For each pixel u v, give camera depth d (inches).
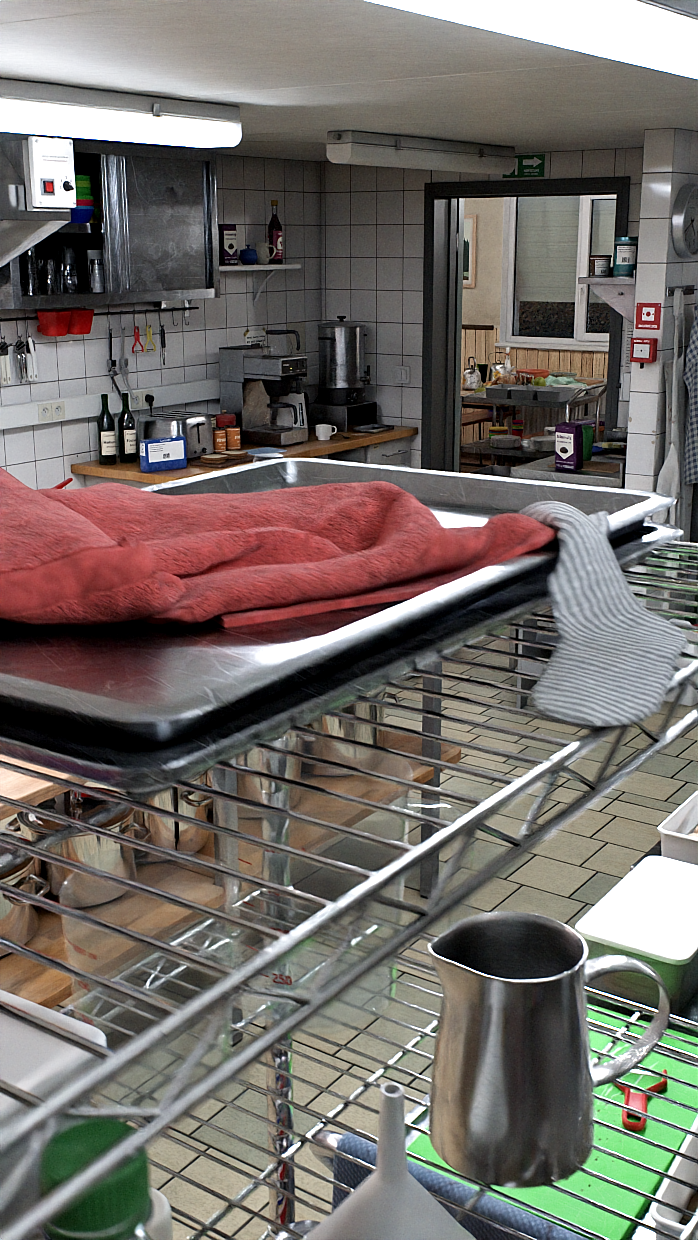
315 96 150.90
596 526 30.11
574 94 150.41
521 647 213.45
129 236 218.75
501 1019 32.78
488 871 20.44
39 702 19.96
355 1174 53.77
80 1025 32.37
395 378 280.02
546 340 443.07
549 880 158.91
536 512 30.70
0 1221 30.28
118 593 25.48
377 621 23.92
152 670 23.65
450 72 129.57
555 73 130.97
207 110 156.94
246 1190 33.79
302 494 33.35
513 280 445.89
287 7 92.80
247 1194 33.75
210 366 260.92
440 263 271.11
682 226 201.22
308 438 264.37
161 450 226.85
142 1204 17.95
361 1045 126.68
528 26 71.61
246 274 265.57
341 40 108.30
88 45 110.98
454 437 286.60
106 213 214.13
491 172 233.57
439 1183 51.86
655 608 30.82
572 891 156.24
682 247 203.34
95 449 239.26
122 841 19.12
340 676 23.47
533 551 29.21
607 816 176.37
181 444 229.18
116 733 20.22
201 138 157.28
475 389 397.08
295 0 90.09
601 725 23.14
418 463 281.87
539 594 28.82
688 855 84.94
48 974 107.86
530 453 335.26
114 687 22.76
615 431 247.44
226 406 257.97
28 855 19.12
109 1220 17.58
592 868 161.92
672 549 36.57
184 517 32.73
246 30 102.98
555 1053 33.02
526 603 28.19
